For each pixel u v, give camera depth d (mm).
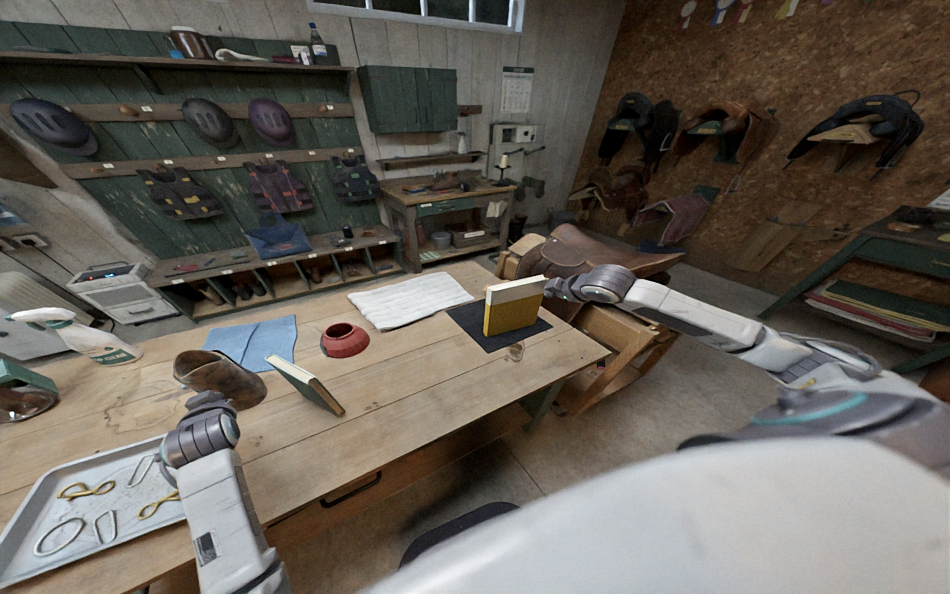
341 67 1547
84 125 1375
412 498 1097
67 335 687
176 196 1679
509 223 2888
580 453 1235
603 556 78
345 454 581
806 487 92
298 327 921
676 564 77
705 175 2299
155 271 1834
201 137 1598
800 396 188
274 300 2190
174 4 1322
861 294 1705
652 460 103
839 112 1391
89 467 557
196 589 754
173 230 1885
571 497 92
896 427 142
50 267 1741
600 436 1298
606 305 1045
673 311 415
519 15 2008
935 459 132
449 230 2686
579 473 1168
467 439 1090
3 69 1228
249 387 650
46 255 1650
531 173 2846
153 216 1789
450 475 1165
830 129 1420
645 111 2037
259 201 1917
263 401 689
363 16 1630
